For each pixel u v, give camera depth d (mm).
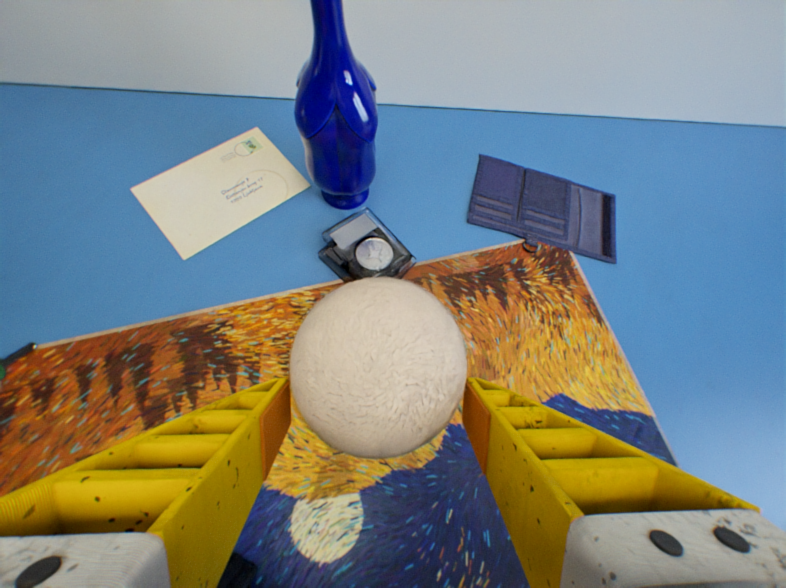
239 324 312
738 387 353
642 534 54
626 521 56
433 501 278
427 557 264
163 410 279
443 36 363
